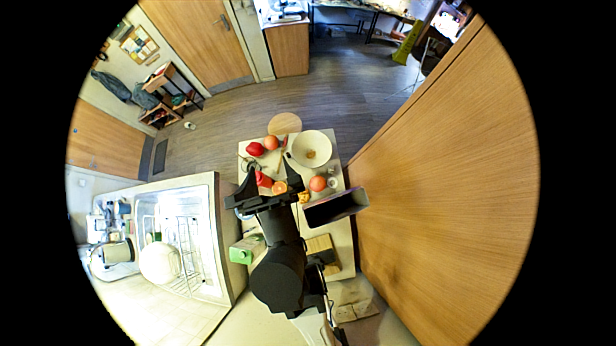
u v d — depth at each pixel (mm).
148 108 1168
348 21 1768
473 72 67
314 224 389
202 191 479
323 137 609
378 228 408
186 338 159
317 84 1659
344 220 598
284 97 1630
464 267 98
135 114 1182
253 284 109
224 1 556
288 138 695
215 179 501
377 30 1687
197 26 696
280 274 111
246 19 811
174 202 481
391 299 286
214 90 1643
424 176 205
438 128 156
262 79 1674
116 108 809
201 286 393
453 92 109
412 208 244
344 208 484
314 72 1717
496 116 57
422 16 1201
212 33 841
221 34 891
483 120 76
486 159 81
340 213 415
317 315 149
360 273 582
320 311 150
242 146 699
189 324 220
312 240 571
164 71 857
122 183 1006
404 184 269
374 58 1788
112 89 615
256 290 107
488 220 76
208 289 391
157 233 552
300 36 1123
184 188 484
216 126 1595
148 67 806
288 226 188
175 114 1548
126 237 421
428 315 133
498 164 65
